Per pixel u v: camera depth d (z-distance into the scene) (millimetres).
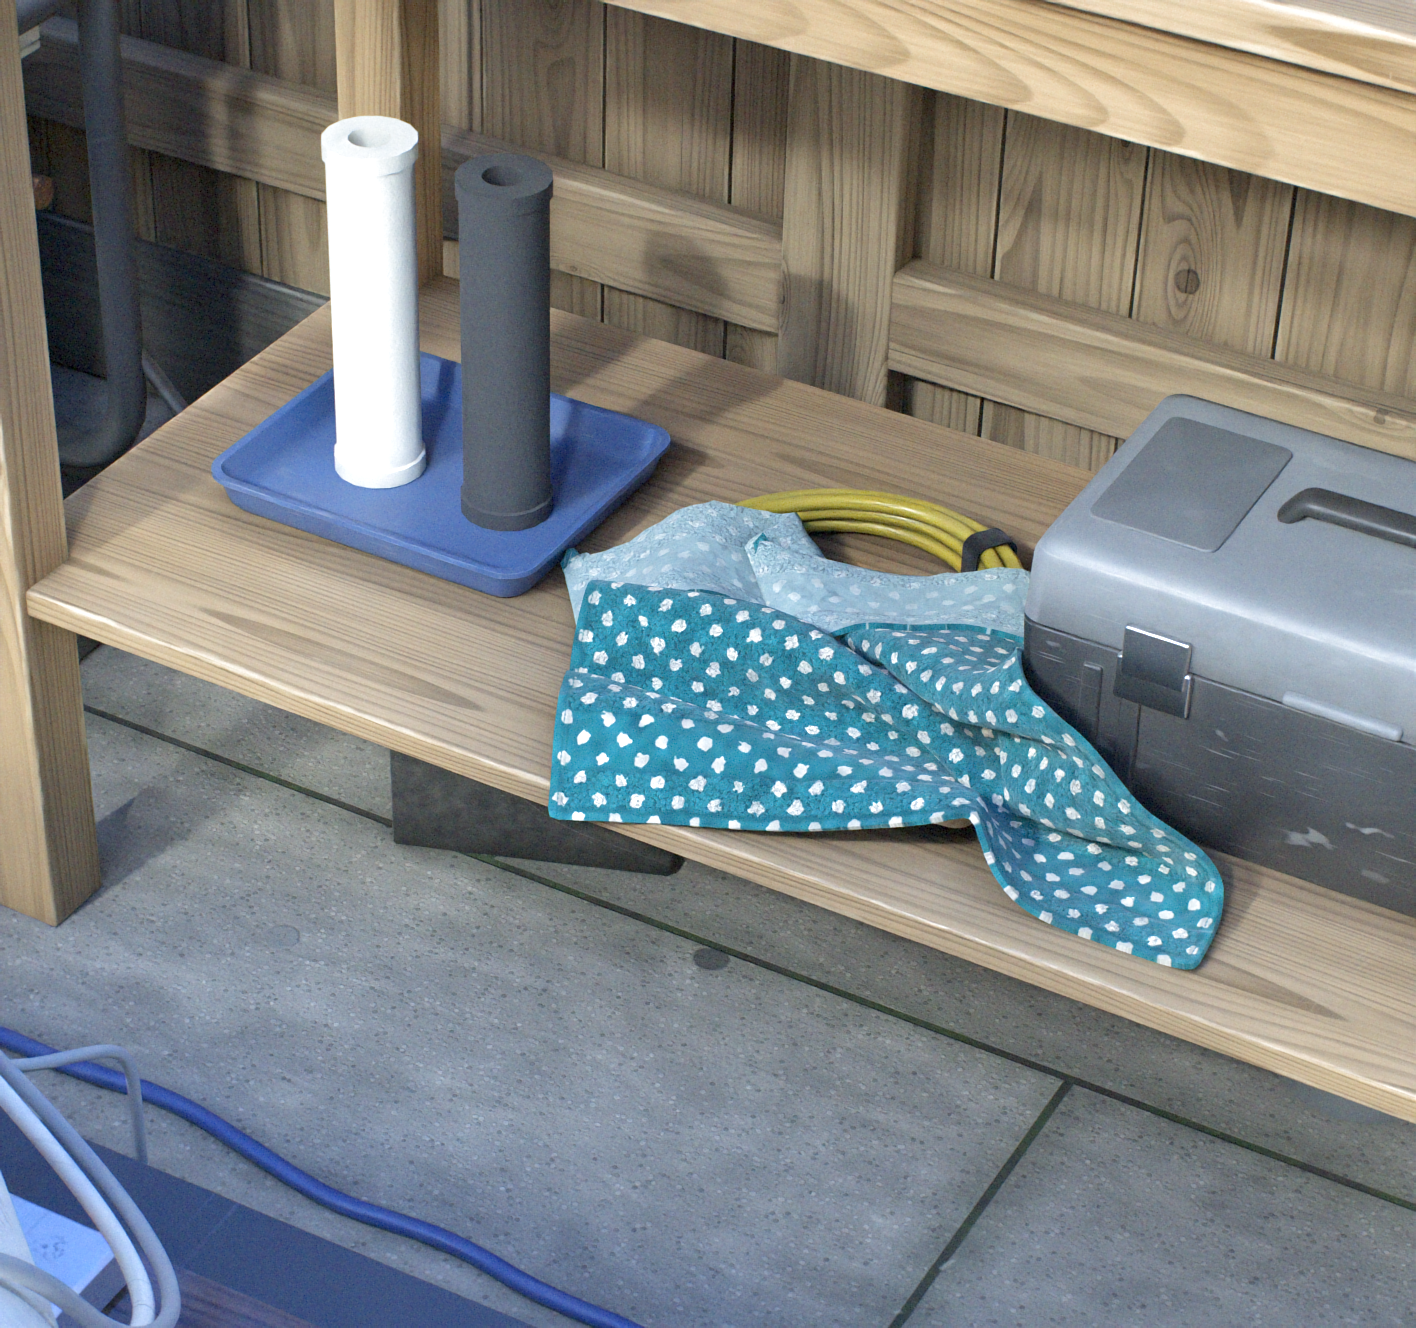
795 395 2444
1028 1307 2116
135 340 2641
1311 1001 1930
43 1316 588
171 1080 2261
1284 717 1954
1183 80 1629
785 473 2360
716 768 2041
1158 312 2413
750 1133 2235
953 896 1998
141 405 2676
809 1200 2187
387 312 2249
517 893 2426
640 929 2398
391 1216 2148
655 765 2051
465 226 2168
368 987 2341
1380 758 1936
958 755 2067
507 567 2254
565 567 2245
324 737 2567
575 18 2530
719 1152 2220
